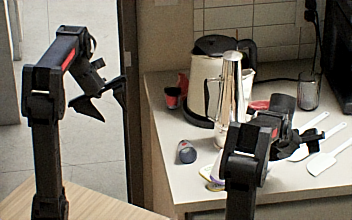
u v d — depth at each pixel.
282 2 2.523
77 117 4.017
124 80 2.109
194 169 2.185
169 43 2.549
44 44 4.605
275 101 1.945
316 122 2.344
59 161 1.928
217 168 2.091
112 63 4.430
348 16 2.262
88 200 2.157
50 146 1.875
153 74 2.577
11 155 3.772
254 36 2.572
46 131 1.859
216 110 2.217
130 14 2.462
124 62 2.575
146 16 2.487
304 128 2.317
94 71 2.098
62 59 1.886
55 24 4.795
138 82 2.593
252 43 2.336
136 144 2.720
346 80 2.453
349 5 2.251
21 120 4.001
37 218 1.991
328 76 2.501
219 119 2.204
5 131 3.927
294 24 2.571
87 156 3.761
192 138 2.299
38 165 1.904
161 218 2.097
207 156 2.231
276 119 1.816
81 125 3.961
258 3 2.512
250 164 1.635
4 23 3.685
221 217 2.170
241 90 2.161
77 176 3.643
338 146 2.262
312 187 2.120
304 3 2.528
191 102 2.341
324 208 2.207
